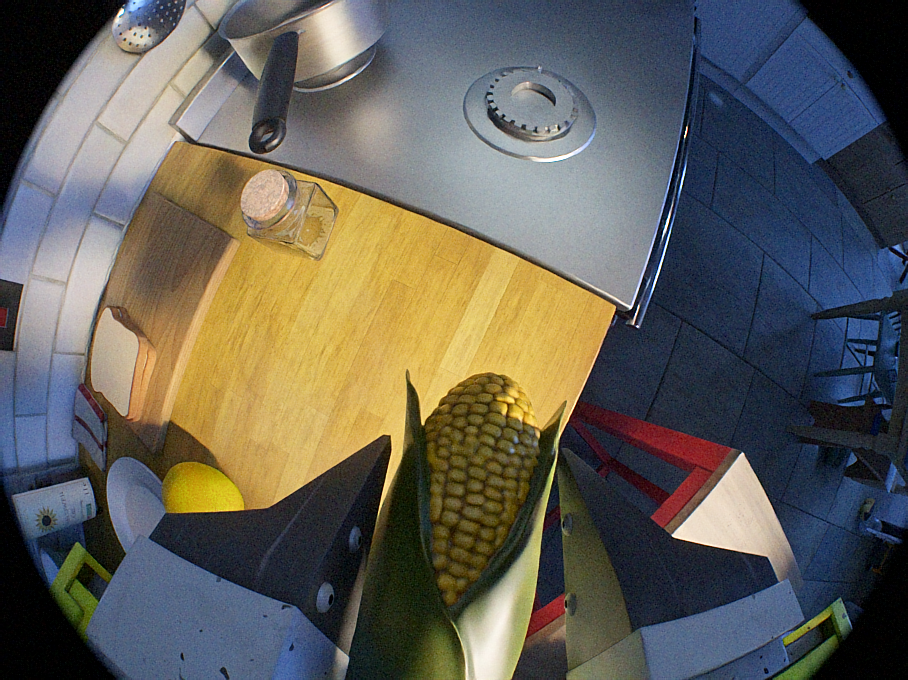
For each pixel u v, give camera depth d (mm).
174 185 292
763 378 1146
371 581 73
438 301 275
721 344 1164
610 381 1165
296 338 276
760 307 1164
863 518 982
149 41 141
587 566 60
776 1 430
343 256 279
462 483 83
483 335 273
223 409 274
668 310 1178
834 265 1162
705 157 1211
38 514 132
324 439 271
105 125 178
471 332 273
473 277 276
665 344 1167
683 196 1201
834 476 1088
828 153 978
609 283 283
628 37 302
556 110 276
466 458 87
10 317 126
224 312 280
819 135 938
